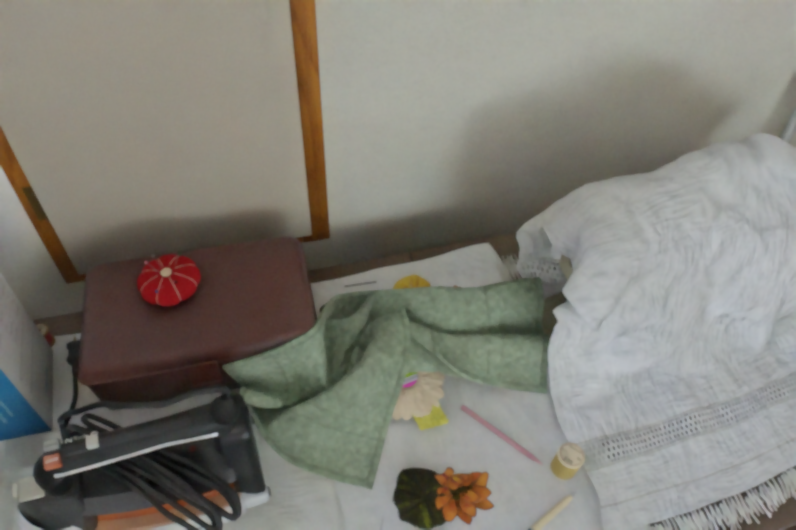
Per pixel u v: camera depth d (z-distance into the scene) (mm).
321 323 819
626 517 748
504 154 1048
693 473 783
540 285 897
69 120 773
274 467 786
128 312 808
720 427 819
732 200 755
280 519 747
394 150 983
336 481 780
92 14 681
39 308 1064
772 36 984
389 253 1175
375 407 819
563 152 1079
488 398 852
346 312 924
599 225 739
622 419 828
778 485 773
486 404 847
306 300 824
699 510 750
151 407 620
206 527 666
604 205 748
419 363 841
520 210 1170
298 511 754
